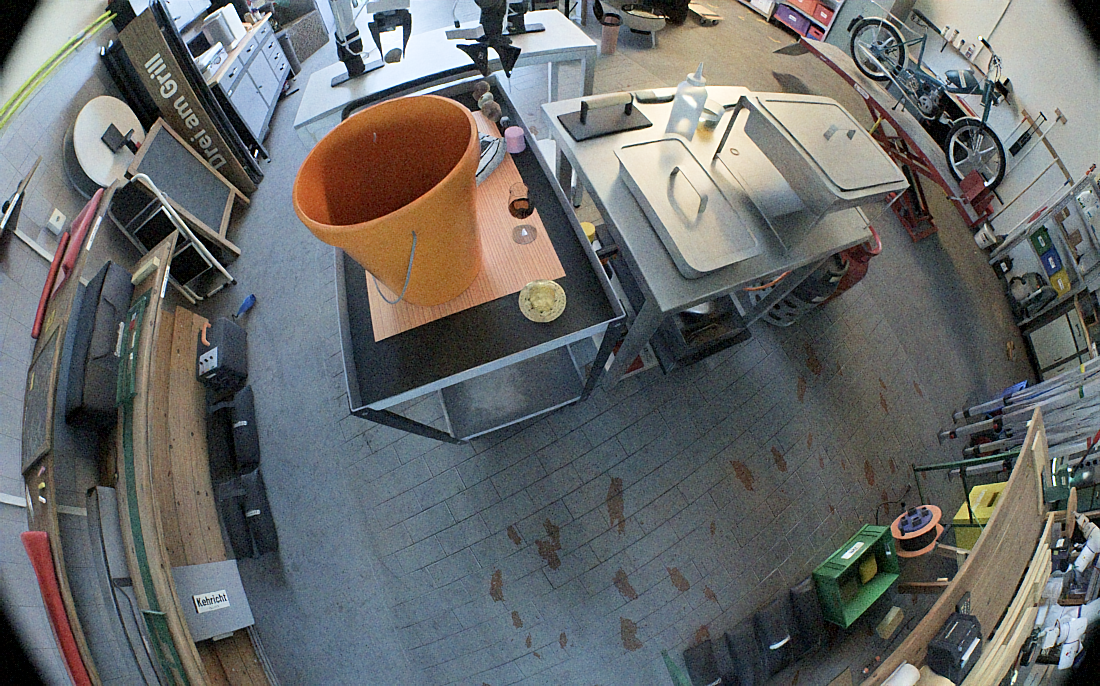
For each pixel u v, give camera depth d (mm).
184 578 723
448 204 376
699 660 925
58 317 365
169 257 923
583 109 690
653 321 713
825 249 631
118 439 616
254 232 1701
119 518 532
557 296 611
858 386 1382
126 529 506
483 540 1179
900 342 1467
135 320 785
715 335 1234
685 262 534
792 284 957
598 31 2535
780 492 1226
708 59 2418
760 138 569
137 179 815
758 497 1224
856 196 449
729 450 1297
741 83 2287
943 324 1518
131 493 556
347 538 1152
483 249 645
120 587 384
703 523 1198
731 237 554
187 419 1150
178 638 409
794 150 491
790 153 503
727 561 1137
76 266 432
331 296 1530
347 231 332
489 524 1202
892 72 1397
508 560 1154
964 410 1211
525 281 621
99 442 619
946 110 1784
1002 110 1067
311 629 981
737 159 716
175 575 687
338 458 1267
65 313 369
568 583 1125
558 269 630
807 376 1404
